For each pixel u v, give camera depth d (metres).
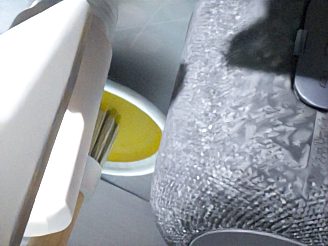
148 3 0.341
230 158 0.231
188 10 0.336
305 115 0.232
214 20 0.274
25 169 0.063
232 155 0.231
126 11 0.350
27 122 0.066
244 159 0.228
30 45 0.078
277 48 0.248
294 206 0.221
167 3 0.337
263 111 0.236
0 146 0.062
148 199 0.491
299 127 0.229
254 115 0.236
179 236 0.253
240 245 0.240
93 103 0.306
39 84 0.071
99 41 0.318
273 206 0.224
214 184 0.232
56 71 0.075
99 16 0.329
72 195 0.285
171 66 0.372
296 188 0.221
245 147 0.230
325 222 0.221
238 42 0.257
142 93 0.398
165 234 0.261
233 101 0.243
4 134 0.063
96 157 0.382
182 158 0.244
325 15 0.251
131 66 0.383
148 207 0.489
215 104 0.247
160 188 0.252
